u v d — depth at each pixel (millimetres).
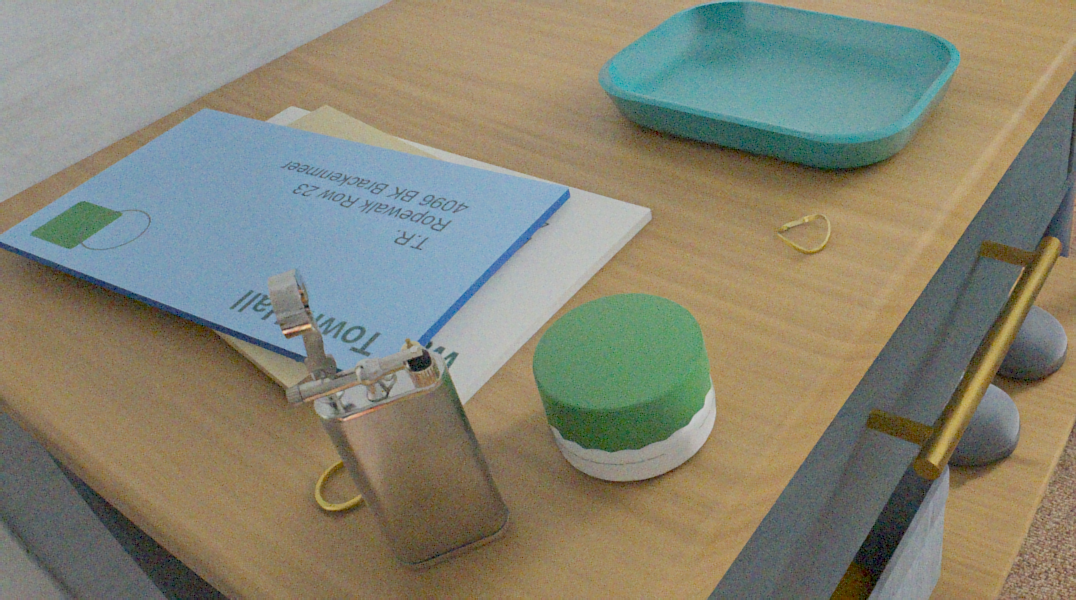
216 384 259
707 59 455
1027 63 479
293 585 206
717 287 322
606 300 267
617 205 352
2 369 251
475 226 322
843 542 391
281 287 169
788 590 343
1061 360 1096
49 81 350
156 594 436
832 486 364
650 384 240
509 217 328
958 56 434
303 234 309
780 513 322
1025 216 565
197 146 353
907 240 351
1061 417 1043
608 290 316
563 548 228
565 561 225
